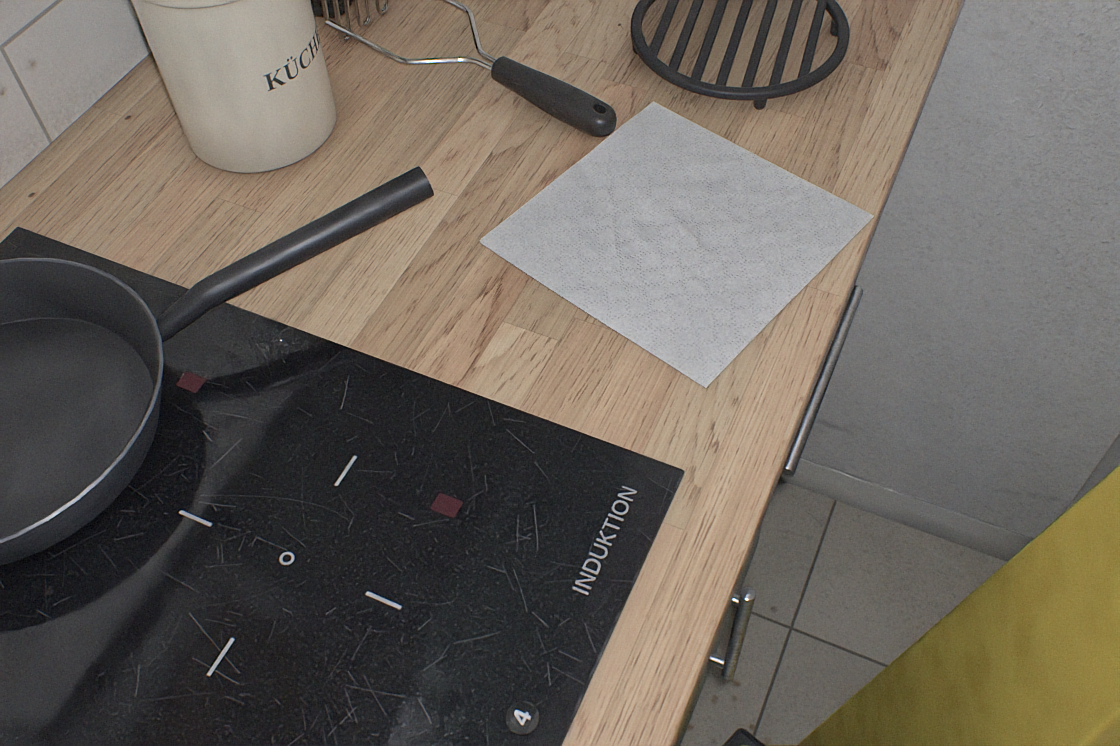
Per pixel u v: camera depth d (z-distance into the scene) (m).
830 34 0.905
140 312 0.675
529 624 0.582
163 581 0.603
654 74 0.878
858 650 1.520
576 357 0.701
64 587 0.603
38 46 0.802
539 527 0.619
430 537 0.616
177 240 0.776
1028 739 0.679
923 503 1.586
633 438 0.662
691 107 0.852
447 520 0.623
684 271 0.743
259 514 0.628
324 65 0.812
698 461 0.651
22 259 0.696
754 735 1.451
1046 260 1.170
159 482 0.643
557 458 0.647
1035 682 0.674
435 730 0.549
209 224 0.785
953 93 1.067
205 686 0.566
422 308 0.730
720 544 0.616
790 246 0.756
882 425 1.499
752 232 0.765
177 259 0.764
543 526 0.619
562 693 0.559
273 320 0.719
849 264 0.745
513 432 0.659
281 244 0.673
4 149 0.804
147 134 0.848
